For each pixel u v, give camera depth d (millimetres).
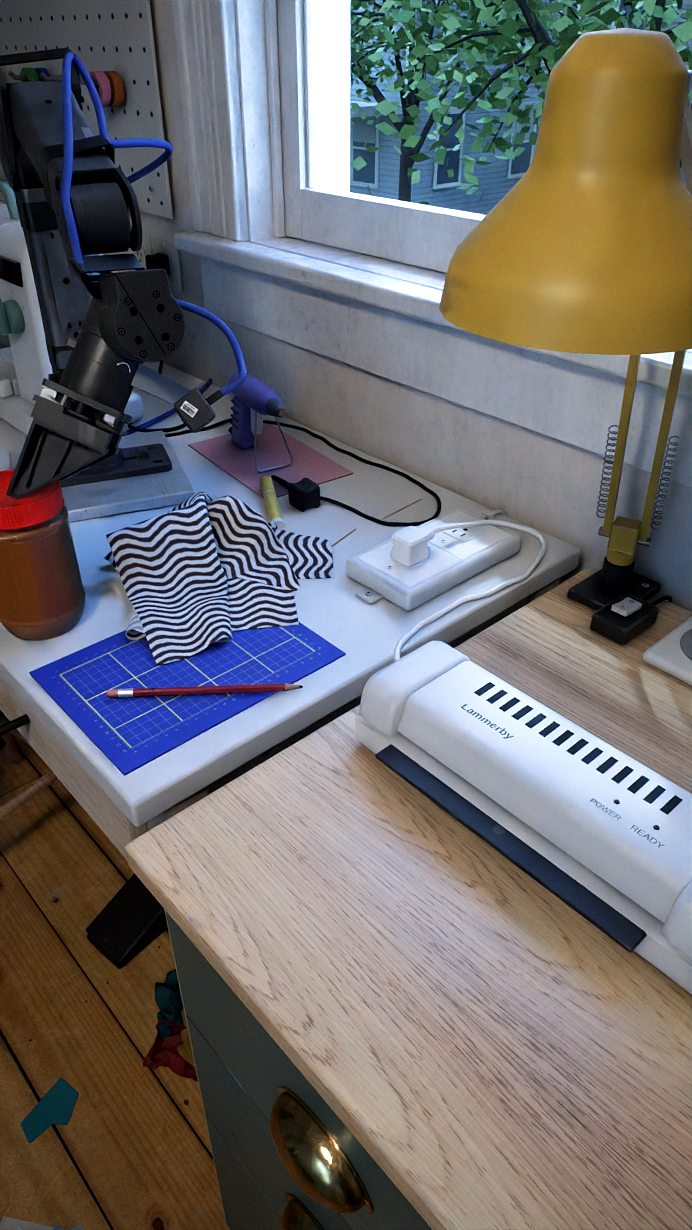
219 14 1098
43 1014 1294
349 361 1171
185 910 586
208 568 900
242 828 647
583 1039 511
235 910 586
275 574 914
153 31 1246
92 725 719
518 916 583
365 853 628
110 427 770
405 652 816
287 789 681
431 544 933
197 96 1197
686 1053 504
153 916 1376
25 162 875
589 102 360
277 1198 747
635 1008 528
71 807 1643
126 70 1296
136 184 1395
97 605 875
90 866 1526
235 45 1125
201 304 1425
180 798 682
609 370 839
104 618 856
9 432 1260
